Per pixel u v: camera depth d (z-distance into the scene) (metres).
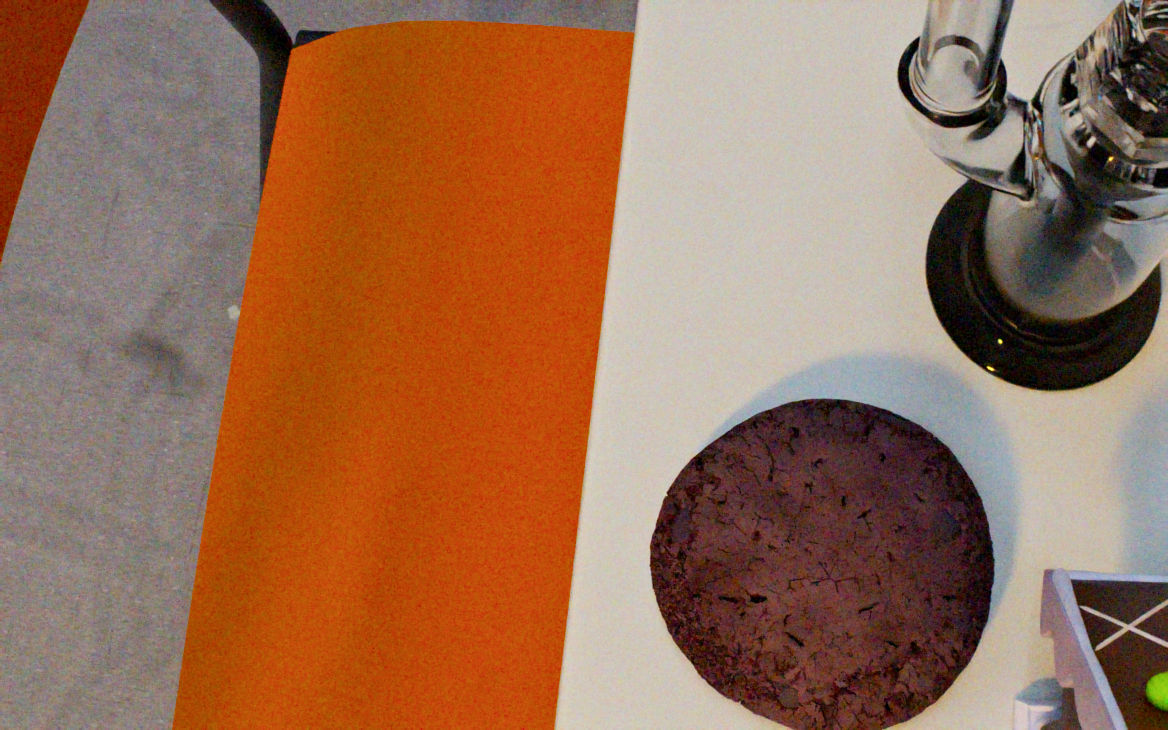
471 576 0.711
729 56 0.440
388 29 0.779
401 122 0.768
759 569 0.373
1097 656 0.317
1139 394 0.408
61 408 1.199
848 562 0.369
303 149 0.763
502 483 0.723
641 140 0.433
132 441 1.189
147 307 1.219
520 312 0.744
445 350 0.740
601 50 0.772
